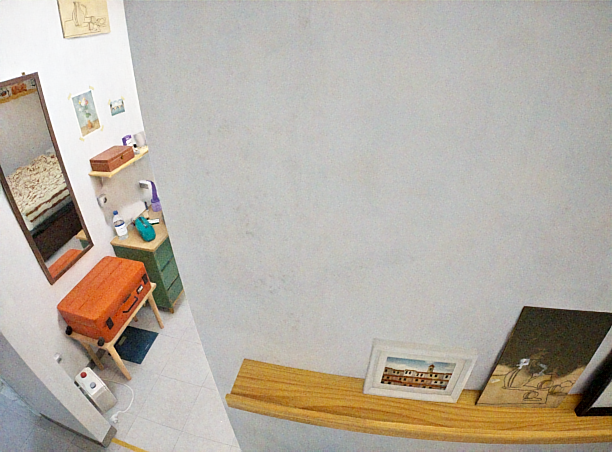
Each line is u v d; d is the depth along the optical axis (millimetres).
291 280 494
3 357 1191
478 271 419
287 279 495
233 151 396
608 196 320
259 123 369
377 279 460
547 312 427
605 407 468
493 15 257
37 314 1590
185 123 387
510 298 432
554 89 278
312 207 417
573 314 419
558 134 301
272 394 574
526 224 366
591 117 281
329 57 315
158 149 414
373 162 368
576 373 464
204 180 427
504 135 318
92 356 1961
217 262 506
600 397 461
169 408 1874
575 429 465
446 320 479
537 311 429
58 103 1583
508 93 294
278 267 485
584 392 523
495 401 524
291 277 491
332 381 598
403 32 287
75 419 1410
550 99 285
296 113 355
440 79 303
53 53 1466
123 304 1878
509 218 368
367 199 396
